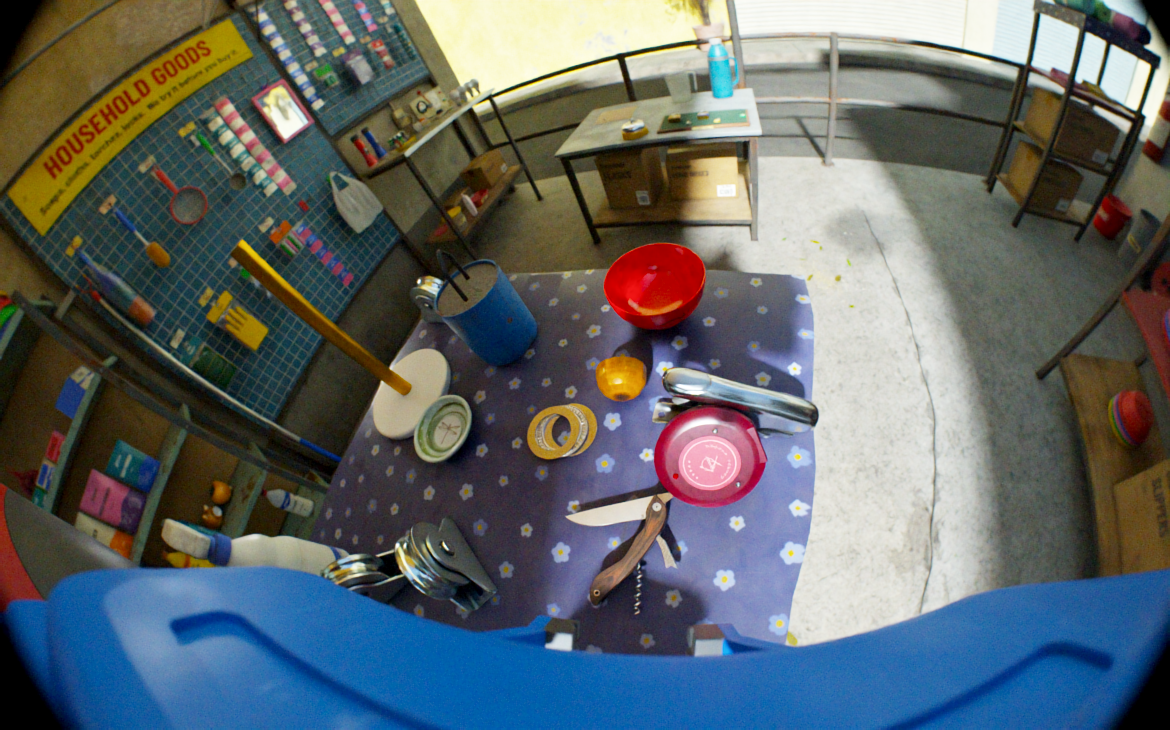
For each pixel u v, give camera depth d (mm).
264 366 1144
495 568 308
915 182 1359
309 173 1212
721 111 1192
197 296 840
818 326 1133
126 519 439
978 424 700
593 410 383
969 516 582
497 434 406
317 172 1248
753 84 2789
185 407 779
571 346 449
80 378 347
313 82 1078
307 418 1382
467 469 389
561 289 522
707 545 265
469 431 422
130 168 469
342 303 1500
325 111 1190
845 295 1159
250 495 871
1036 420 582
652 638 231
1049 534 391
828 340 1088
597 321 459
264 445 1164
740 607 224
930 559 583
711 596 238
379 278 1732
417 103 1636
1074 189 583
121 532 419
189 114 620
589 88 4316
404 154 1300
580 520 306
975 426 702
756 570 238
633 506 298
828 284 1215
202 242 826
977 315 873
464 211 1971
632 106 1553
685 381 271
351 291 1535
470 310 379
